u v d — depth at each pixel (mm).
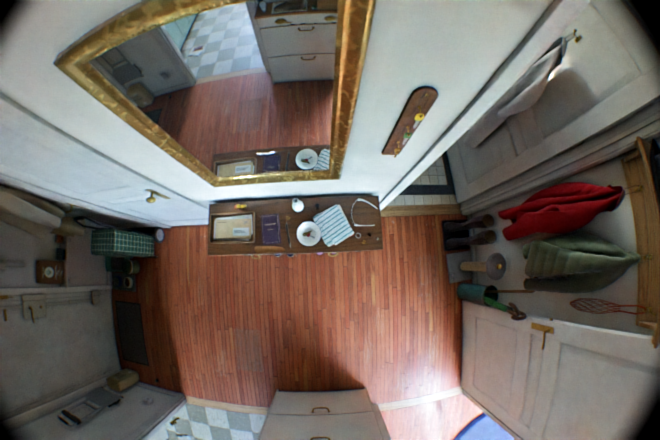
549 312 1011
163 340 1880
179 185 982
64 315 1224
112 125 446
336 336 1913
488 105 454
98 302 1692
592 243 666
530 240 1247
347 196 1283
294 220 1262
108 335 1752
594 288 635
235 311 1944
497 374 1295
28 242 932
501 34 257
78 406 963
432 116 557
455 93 451
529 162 1108
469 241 1843
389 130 642
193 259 2016
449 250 2007
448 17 255
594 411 398
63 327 1178
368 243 1242
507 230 1341
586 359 572
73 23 145
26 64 141
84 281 1562
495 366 1340
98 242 1363
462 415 1737
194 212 1555
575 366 630
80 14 139
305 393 1736
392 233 2055
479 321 1645
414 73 404
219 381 1827
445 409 1762
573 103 671
